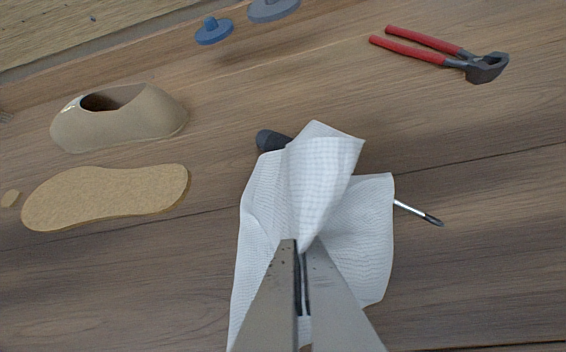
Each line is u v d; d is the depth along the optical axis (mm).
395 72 294
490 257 162
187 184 267
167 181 275
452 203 189
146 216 263
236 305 163
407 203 198
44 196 320
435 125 235
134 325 198
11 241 298
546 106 216
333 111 283
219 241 223
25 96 517
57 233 285
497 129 215
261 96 338
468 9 330
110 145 357
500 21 298
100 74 489
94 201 288
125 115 302
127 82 485
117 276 229
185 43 452
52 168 371
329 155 88
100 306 216
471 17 318
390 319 157
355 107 277
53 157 389
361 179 177
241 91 358
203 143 311
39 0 375
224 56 440
